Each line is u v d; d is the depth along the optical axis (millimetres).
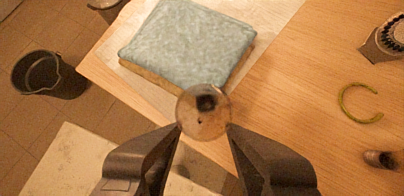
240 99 282
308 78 279
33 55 986
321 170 242
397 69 268
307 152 250
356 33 291
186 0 311
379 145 243
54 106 1148
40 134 1105
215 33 284
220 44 277
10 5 1388
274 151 75
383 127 249
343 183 235
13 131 1129
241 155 111
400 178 231
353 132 251
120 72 320
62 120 1113
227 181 910
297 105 269
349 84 265
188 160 949
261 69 292
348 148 246
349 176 237
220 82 257
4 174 1056
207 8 312
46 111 1144
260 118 270
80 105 1129
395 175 232
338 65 280
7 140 1116
